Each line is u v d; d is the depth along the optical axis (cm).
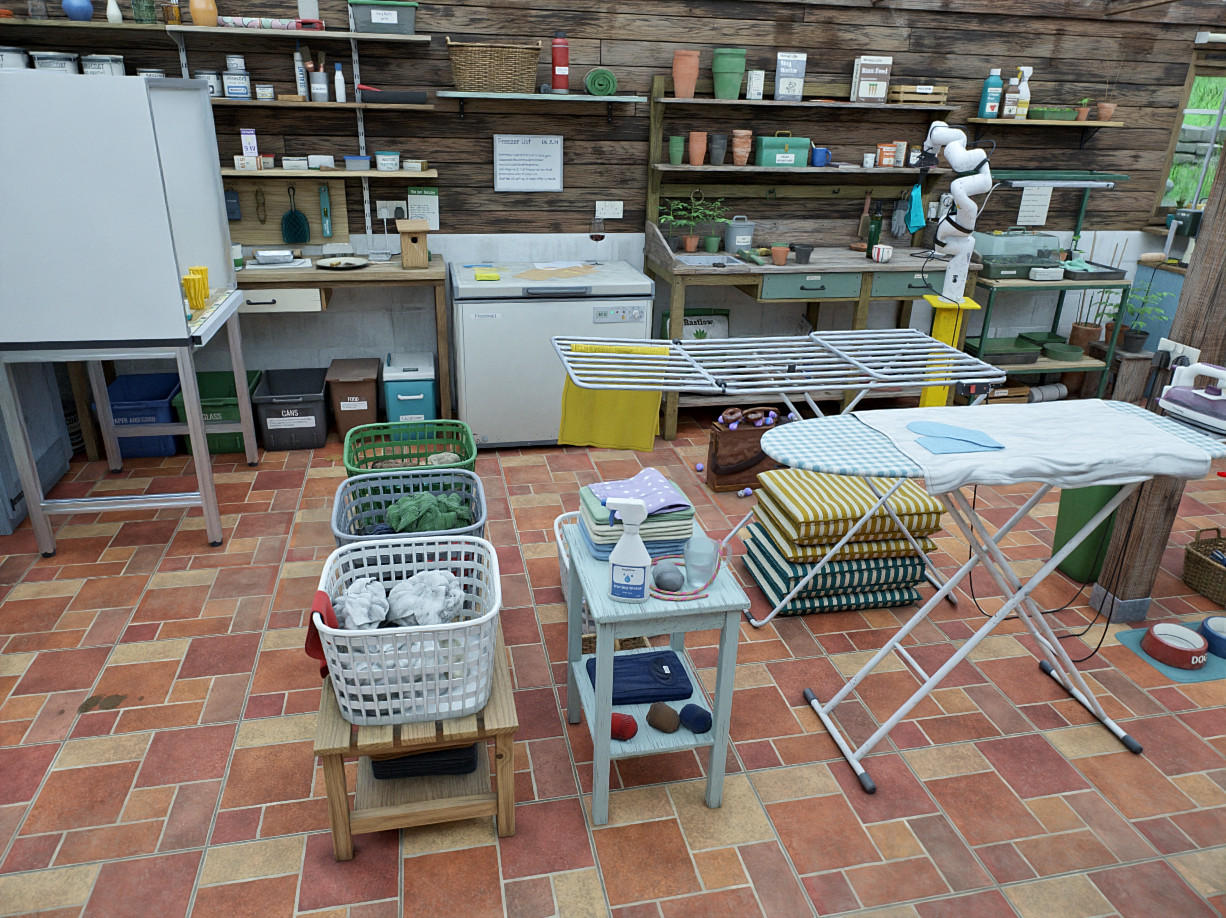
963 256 402.0
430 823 201.1
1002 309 530.9
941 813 217.7
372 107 392.1
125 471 395.6
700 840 207.6
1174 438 211.1
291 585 308.9
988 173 380.1
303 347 452.3
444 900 190.4
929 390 428.4
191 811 211.8
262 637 279.7
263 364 451.1
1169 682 269.9
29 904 186.7
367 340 457.5
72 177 274.0
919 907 191.9
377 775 208.6
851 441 204.3
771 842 207.6
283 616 290.7
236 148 409.4
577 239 459.7
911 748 239.4
